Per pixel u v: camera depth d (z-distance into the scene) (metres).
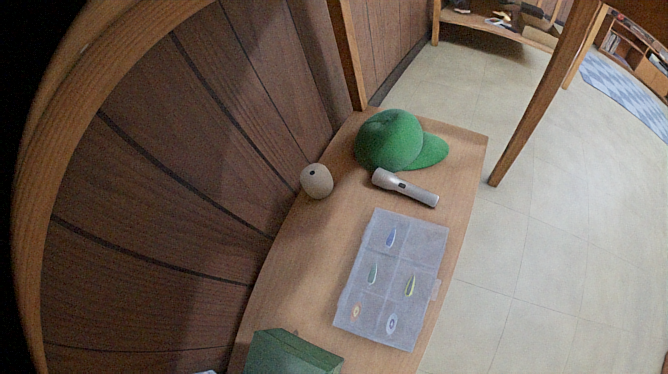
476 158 0.576
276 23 0.278
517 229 0.711
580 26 0.180
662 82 0.976
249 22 0.224
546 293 0.632
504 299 0.638
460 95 0.944
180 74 0.171
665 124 1.003
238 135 0.352
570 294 0.622
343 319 0.456
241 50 0.252
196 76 0.201
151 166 0.192
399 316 0.454
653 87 1.166
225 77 0.256
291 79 0.413
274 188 0.526
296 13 0.301
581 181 0.768
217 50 0.208
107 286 0.132
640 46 0.919
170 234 0.263
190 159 0.265
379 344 0.436
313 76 0.477
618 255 0.648
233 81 0.277
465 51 1.118
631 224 0.687
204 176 0.309
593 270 0.641
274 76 0.363
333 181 0.569
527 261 0.673
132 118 0.128
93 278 0.104
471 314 0.630
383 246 0.506
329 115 0.630
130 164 0.152
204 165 0.300
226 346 0.461
